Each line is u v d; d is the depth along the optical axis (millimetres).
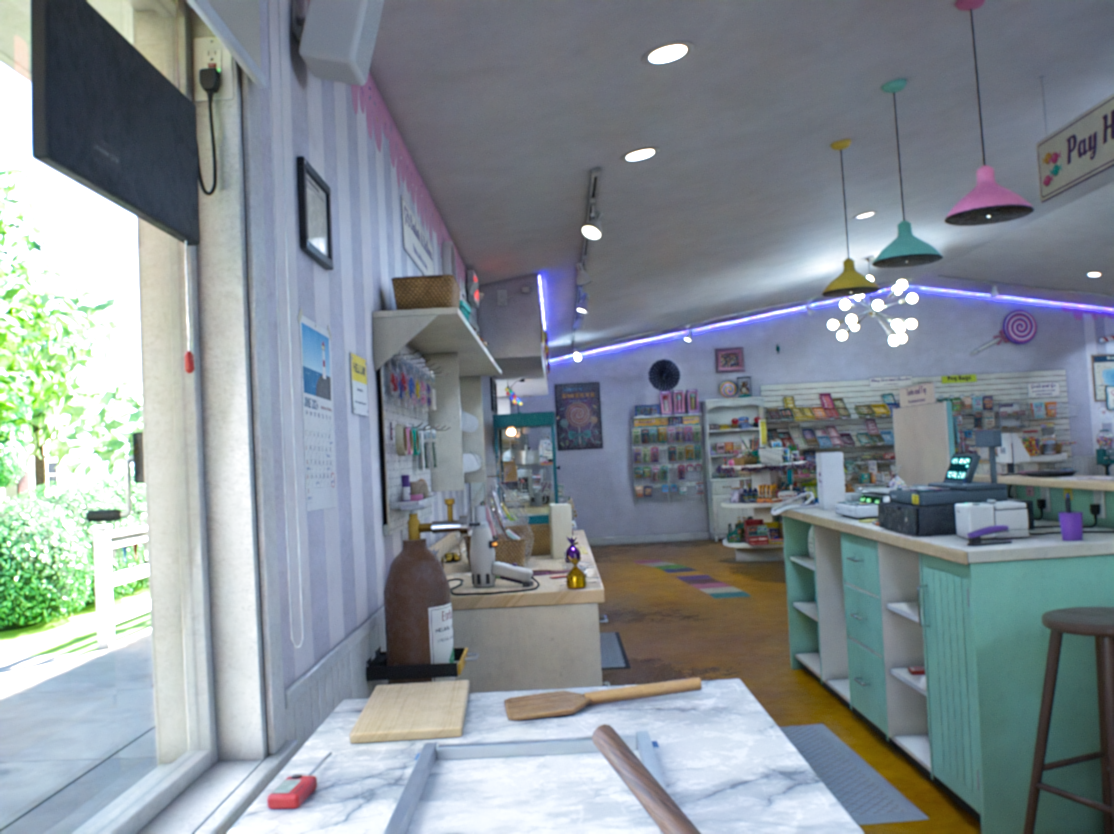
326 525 2253
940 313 13812
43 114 1136
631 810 1216
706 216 6450
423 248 4242
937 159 6167
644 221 6209
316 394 2219
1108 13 4019
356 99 2886
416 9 2783
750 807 1202
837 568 4933
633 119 4167
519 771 1392
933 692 3400
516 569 3079
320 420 2244
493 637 2932
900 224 4368
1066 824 3000
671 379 12902
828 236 8281
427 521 3966
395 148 3613
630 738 1463
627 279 8325
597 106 3913
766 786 1274
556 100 3750
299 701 1921
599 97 3815
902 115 4971
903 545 3571
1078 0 3796
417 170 4217
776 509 5553
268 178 1920
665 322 12221
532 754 1462
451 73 3286
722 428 13451
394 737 1571
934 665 3375
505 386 10059
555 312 9363
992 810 3002
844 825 1126
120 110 1336
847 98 4492
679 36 3377
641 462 13715
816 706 4764
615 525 13699
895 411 6645
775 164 5448
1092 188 8630
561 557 3847
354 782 1377
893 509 3729
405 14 2799
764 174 5628
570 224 5864
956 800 3388
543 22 3044
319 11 2113
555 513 3852
